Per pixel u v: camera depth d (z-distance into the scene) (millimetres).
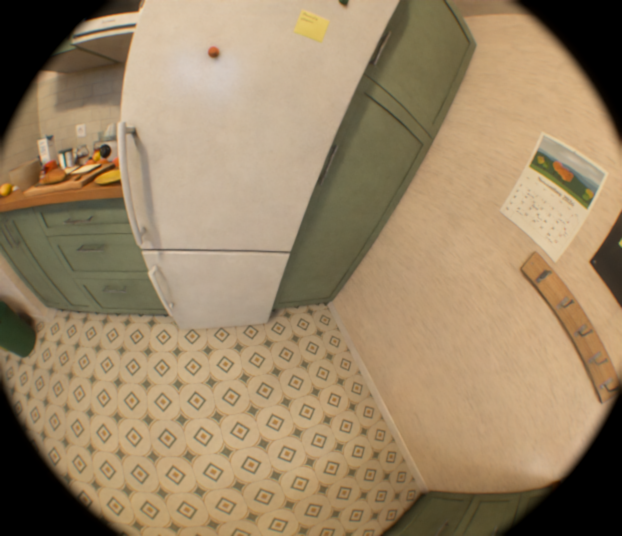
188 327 787
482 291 451
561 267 165
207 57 144
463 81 311
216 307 752
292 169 437
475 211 469
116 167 336
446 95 382
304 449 549
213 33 103
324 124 363
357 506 278
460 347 502
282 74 233
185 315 705
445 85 342
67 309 326
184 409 498
